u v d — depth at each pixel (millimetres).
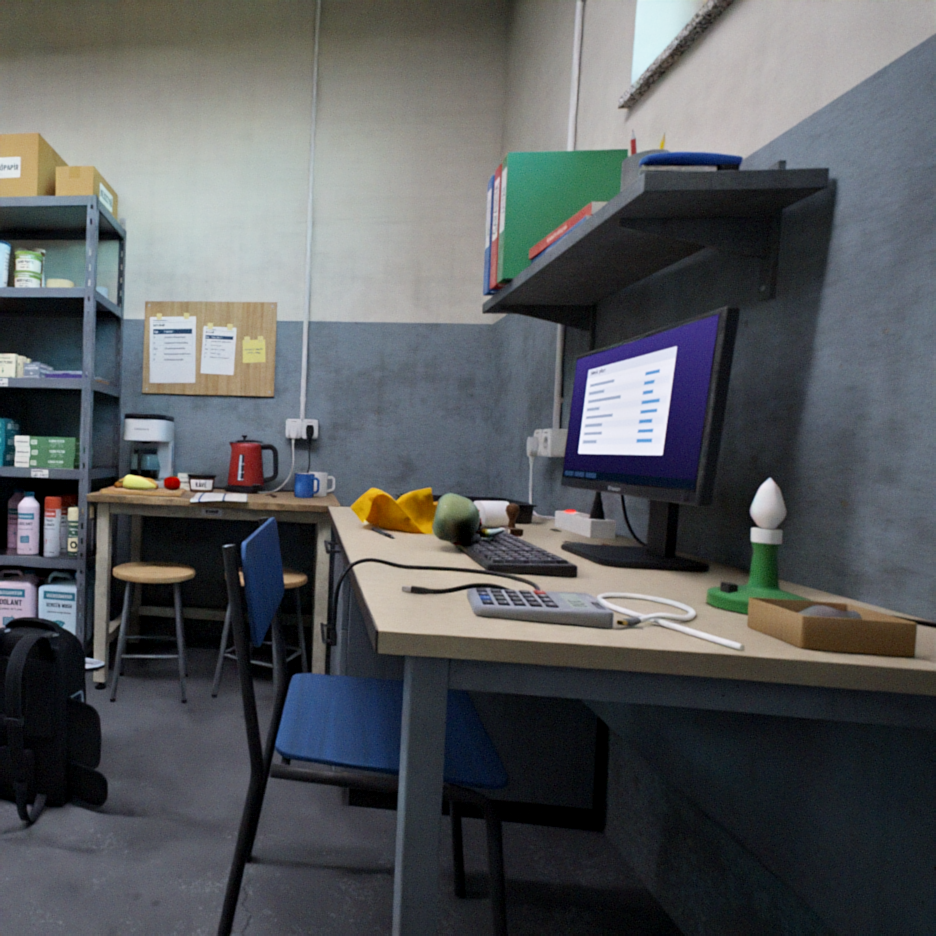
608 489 1189
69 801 1613
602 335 1672
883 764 766
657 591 892
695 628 702
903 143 851
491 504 1575
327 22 2724
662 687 640
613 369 1219
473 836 1527
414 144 2697
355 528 1491
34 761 1576
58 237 2875
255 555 1058
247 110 2775
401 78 2695
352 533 1400
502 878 914
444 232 2693
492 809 914
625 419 1152
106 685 2393
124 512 2317
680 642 645
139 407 2871
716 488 1189
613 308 1618
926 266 811
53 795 1577
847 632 633
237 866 986
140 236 2847
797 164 1029
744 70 1167
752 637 675
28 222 2751
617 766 1511
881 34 892
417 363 2723
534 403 2155
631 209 1052
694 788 1111
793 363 1016
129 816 1558
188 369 2827
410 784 668
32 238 2890
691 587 930
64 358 2906
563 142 1989
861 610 685
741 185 963
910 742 734
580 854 1475
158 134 2824
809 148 1007
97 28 2842
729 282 1177
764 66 1116
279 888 1323
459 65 2666
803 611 677
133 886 1313
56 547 2540
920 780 722
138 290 2856
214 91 2789
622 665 625
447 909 1281
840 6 964
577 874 1405
